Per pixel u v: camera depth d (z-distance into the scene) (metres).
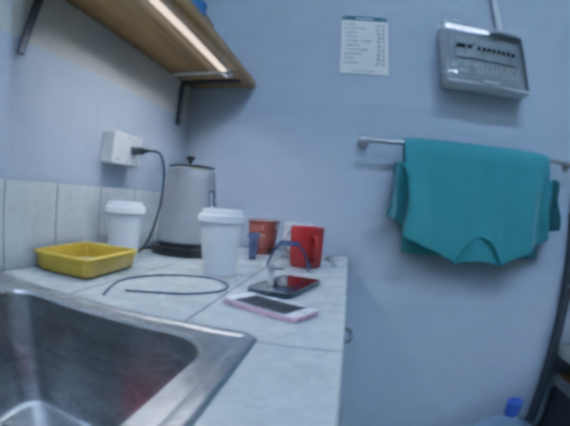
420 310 1.103
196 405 0.226
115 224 0.722
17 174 0.517
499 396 1.045
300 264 0.863
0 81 0.430
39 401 0.385
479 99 1.073
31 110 0.530
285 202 1.173
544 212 0.965
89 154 0.733
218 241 0.688
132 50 0.835
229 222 0.684
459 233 1.007
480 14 1.064
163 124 1.058
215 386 0.260
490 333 1.061
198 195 0.892
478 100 1.074
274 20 1.182
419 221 1.011
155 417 0.202
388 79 1.122
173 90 1.093
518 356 1.039
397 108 1.118
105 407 0.378
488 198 0.990
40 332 0.401
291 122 1.171
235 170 1.199
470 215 0.996
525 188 0.965
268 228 1.041
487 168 0.991
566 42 1.000
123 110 0.844
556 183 0.926
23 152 0.527
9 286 0.399
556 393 0.939
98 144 0.762
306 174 1.163
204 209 0.702
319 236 0.869
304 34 1.166
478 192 0.995
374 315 1.126
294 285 0.629
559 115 1.018
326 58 1.154
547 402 1.004
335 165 1.149
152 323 0.386
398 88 1.117
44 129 0.577
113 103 0.797
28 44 0.475
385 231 1.123
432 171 1.022
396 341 1.114
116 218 0.721
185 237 0.873
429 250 1.056
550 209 0.973
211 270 0.696
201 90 1.221
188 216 0.879
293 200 1.169
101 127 0.764
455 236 1.008
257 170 1.188
